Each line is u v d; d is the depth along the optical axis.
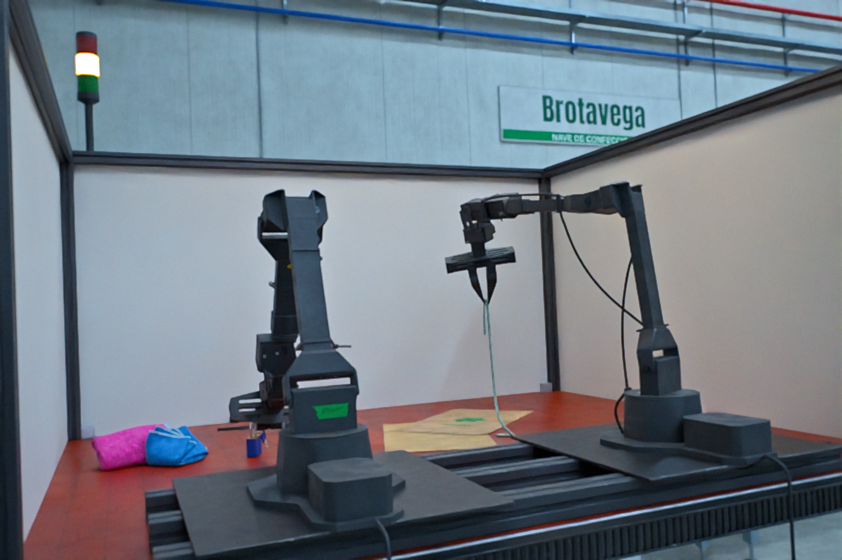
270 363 1.204
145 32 7.909
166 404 1.865
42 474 1.197
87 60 2.094
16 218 0.986
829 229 1.411
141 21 7.898
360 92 8.808
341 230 2.065
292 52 8.512
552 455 1.285
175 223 1.891
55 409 1.462
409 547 0.872
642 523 0.954
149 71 7.909
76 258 1.798
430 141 9.131
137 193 1.858
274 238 1.139
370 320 2.088
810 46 11.342
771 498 1.044
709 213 1.695
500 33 9.570
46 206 1.411
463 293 2.207
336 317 2.050
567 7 9.981
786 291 1.506
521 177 2.289
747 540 2.862
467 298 2.212
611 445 1.195
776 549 3.026
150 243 1.866
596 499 0.987
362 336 2.077
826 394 1.427
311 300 1.037
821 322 1.433
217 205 1.935
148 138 7.879
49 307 1.406
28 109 1.165
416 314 2.145
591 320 2.133
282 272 1.165
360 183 2.093
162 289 1.873
